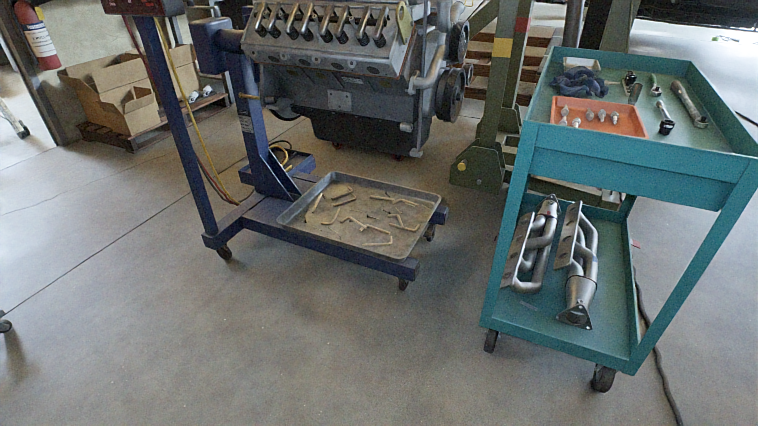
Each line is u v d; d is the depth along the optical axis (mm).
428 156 2557
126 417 1168
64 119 2737
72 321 1471
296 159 2157
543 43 3723
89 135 2793
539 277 1365
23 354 1347
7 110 2786
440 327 1440
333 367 1310
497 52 1669
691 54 4850
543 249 1486
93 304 1542
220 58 1538
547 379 1261
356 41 1029
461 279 1641
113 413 1177
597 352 1106
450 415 1171
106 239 1885
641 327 1421
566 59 1374
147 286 1624
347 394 1231
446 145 2689
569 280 1310
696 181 792
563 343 1143
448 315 1485
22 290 1605
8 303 1545
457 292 1581
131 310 1517
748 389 1207
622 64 1357
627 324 1239
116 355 1348
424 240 1854
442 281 1633
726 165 721
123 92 2673
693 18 4623
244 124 1674
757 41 5607
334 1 1085
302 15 1052
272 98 1316
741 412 1147
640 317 1459
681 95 1095
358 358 1338
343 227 1653
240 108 1633
